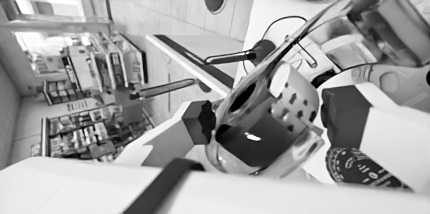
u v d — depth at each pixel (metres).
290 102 0.061
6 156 3.395
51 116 4.629
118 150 3.590
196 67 0.725
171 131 0.070
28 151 3.649
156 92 1.645
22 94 5.096
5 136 3.592
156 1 2.531
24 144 3.778
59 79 5.503
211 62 0.247
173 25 2.318
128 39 4.220
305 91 0.065
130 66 3.631
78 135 3.690
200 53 0.895
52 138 3.770
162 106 3.532
